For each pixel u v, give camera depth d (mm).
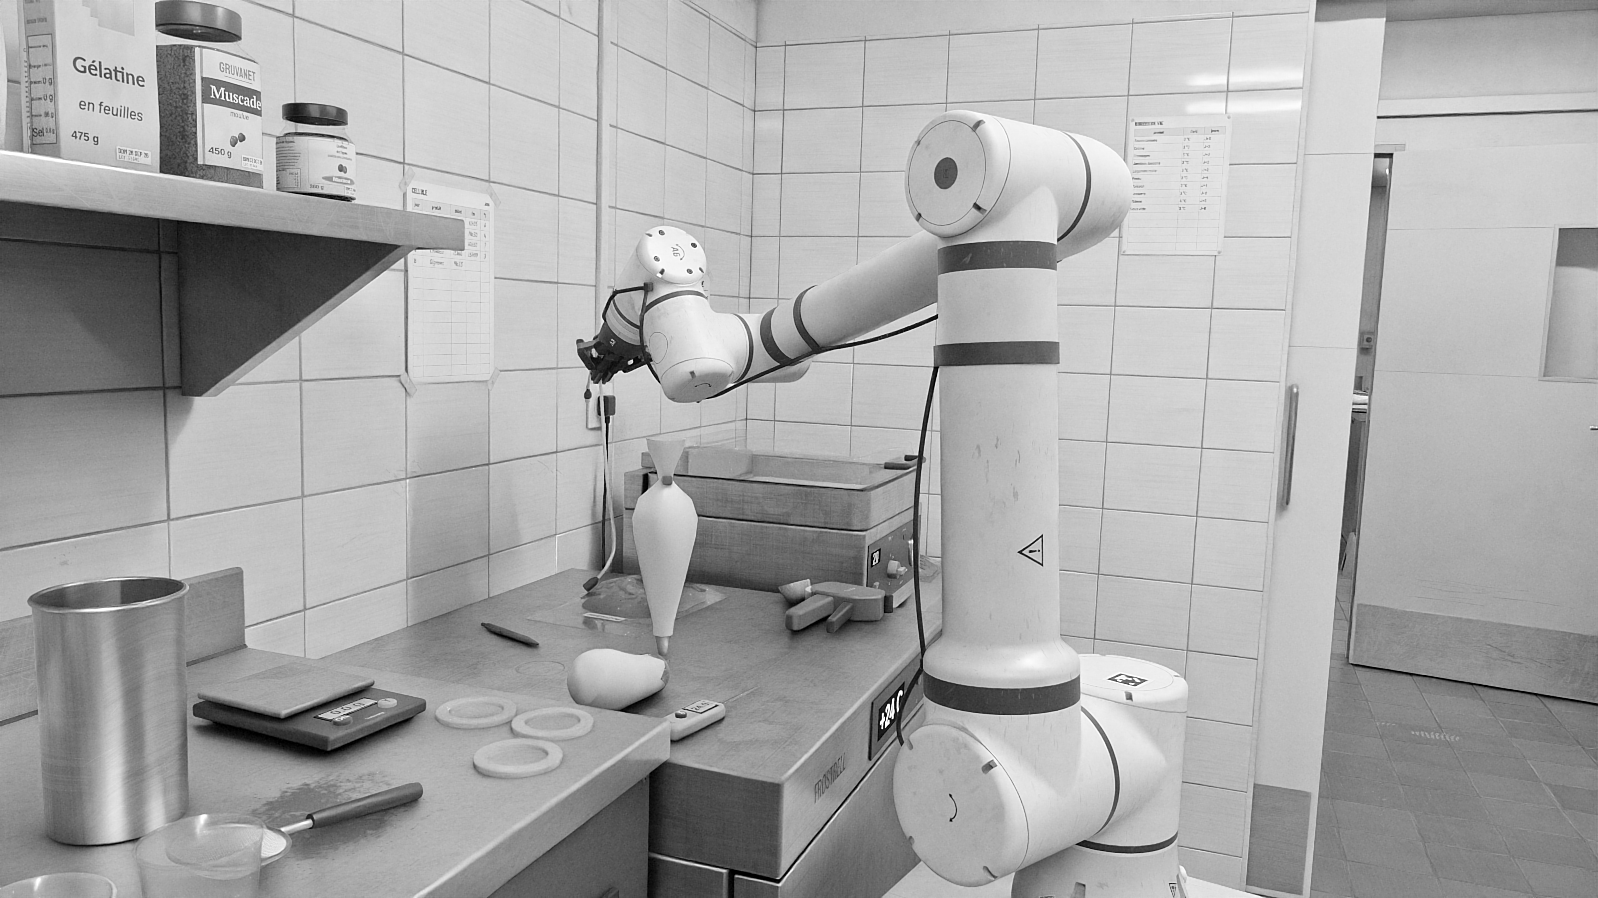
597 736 1129
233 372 1262
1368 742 3706
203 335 1272
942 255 1105
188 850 829
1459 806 3217
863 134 2683
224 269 1252
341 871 843
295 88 1424
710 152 2559
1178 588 2521
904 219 2667
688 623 1744
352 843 887
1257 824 2634
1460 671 4377
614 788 1076
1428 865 2849
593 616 1756
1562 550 4176
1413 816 3144
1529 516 4220
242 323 1249
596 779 1042
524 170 1893
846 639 1682
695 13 2442
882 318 1421
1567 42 4163
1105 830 1198
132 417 1239
